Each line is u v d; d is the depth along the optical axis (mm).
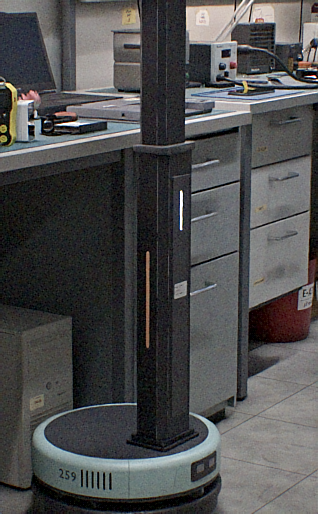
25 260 3493
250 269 3957
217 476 3126
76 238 3394
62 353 3311
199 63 4257
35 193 3438
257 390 4057
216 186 3608
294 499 3236
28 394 3229
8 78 3708
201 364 3621
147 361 2959
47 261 3455
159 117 2851
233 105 3756
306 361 4354
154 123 2856
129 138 3157
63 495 2990
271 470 3420
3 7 3827
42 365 3255
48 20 4004
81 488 2928
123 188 3243
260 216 3971
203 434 3077
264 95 3910
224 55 4278
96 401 3449
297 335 4576
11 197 3482
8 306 3424
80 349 3447
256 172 3920
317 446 3591
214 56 4226
